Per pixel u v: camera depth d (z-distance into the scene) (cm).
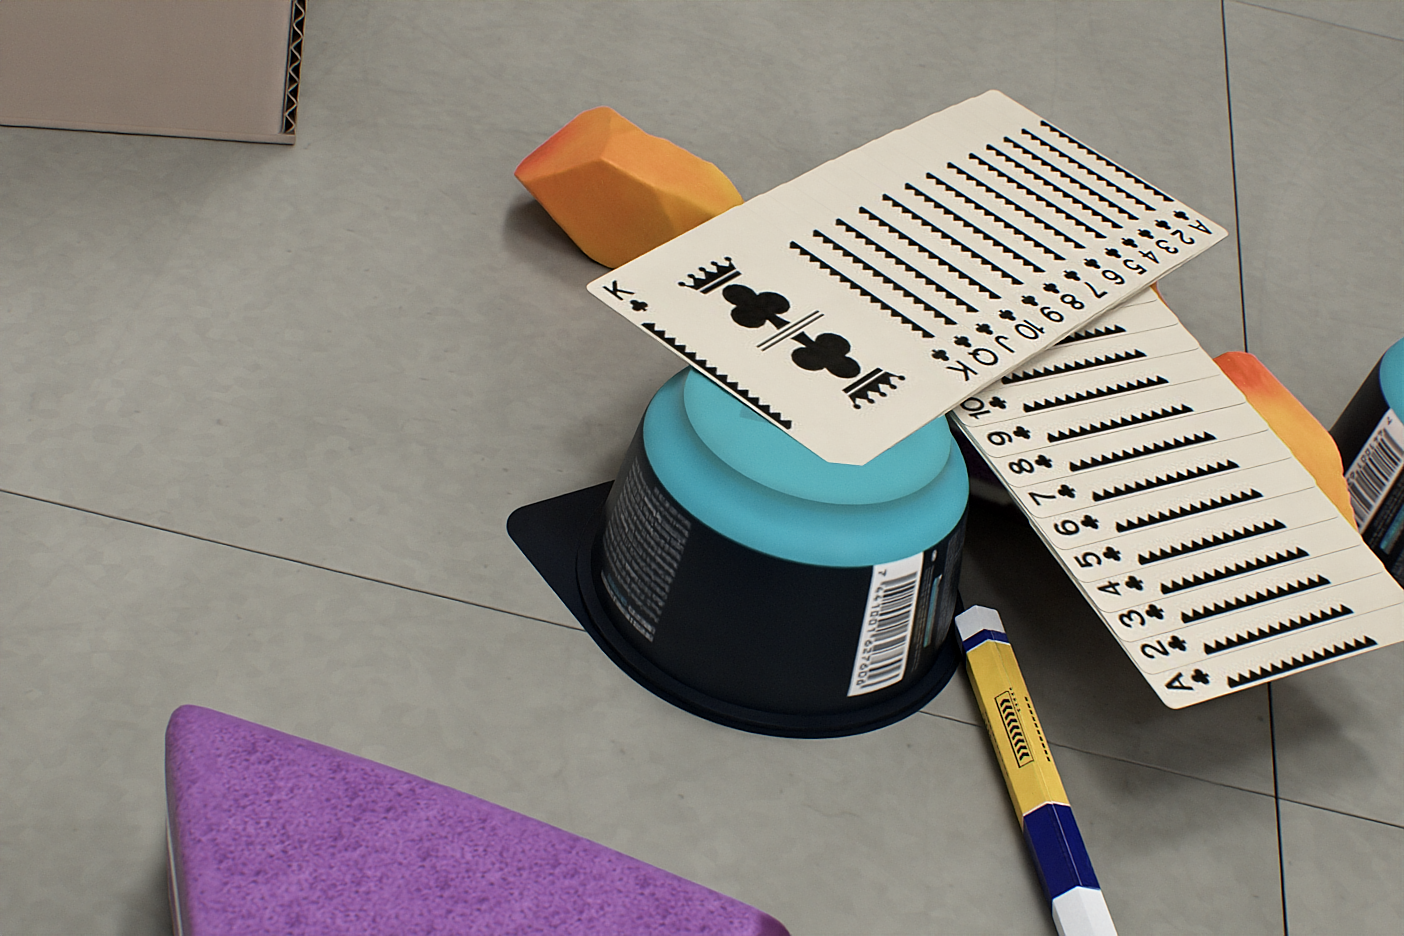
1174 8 91.9
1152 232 66.5
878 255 62.4
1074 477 58.4
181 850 44.2
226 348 64.2
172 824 45.8
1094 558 56.5
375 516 60.0
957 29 87.1
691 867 52.8
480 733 54.8
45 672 53.7
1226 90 87.3
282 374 63.8
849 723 57.0
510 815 45.7
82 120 70.8
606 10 83.2
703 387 56.8
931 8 88.0
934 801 55.8
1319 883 56.1
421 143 74.1
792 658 55.8
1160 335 63.5
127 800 51.3
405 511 60.4
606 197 68.6
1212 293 76.0
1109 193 67.8
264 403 62.7
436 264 69.1
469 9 81.4
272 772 45.9
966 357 59.6
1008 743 56.3
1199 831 56.7
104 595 56.0
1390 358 65.6
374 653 56.2
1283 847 56.8
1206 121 85.1
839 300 60.4
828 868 53.5
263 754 46.3
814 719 56.9
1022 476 57.9
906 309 60.7
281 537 58.7
